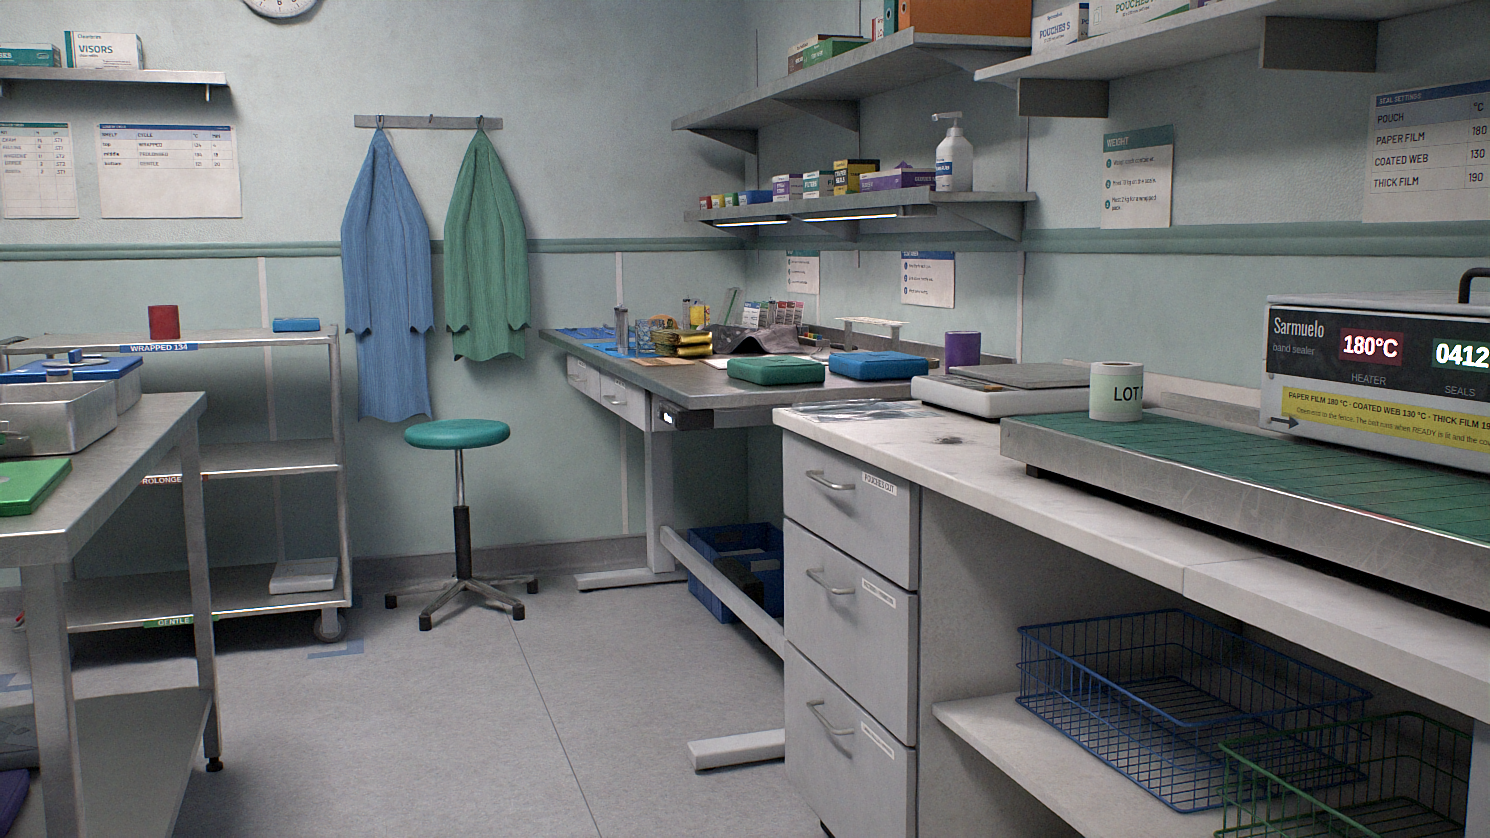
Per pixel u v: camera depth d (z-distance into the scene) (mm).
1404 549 1022
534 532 4395
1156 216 2186
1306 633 1016
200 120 3875
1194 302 2109
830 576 2115
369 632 3734
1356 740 1545
